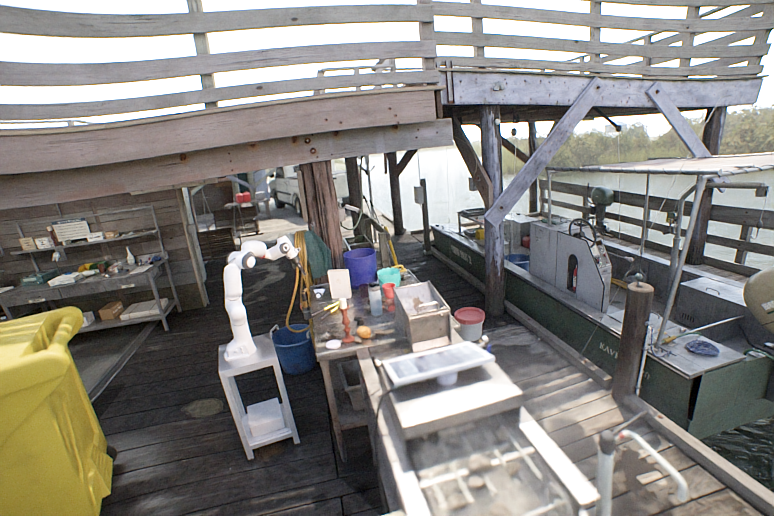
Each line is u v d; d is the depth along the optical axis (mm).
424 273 5927
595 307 3387
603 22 3613
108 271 4514
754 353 2420
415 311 2246
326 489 2199
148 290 5032
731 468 1948
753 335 2960
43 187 2503
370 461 2404
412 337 2080
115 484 2313
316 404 3045
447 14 3208
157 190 4701
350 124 2734
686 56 3994
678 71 4024
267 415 2578
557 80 3652
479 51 3414
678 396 2375
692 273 3787
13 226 4370
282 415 2714
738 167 2385
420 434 1322
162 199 4760
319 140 2947
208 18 2287
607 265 3895
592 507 1907
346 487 2206
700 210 4869
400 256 6927
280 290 5755
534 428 1413
